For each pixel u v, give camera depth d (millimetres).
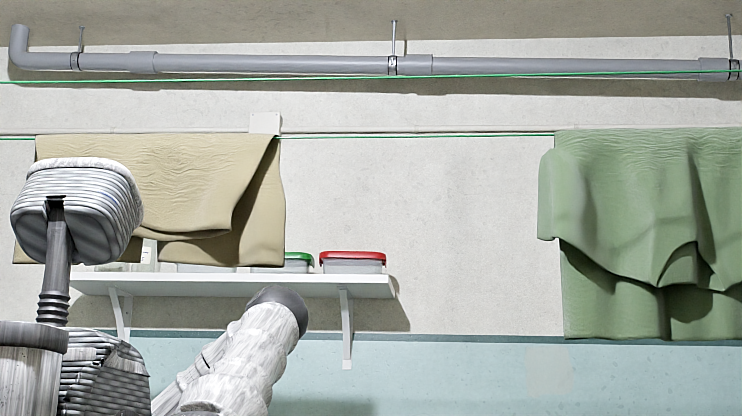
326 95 2806
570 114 2718
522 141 2711
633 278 1770
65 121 2864
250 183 1921
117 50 2911
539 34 2765
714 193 1797
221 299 2673
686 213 1761
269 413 2576
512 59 2627
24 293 2733
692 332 1764
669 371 2505
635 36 2759
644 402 2490
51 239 1422
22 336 1156
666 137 1833
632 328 1769
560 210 1779
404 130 2736
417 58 2646
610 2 2576
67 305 1409
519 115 2732
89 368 1191
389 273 2647
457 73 2647
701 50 2731
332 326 2623
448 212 2676
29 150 2850
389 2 2612
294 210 2721
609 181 1838
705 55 2726
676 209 1765
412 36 2801
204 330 2654
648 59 2595
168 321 2671
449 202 2684
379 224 2686
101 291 2652
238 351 1546
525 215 2653
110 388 1315
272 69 2699
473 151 2717
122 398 1343
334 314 2631
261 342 1590
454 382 2550
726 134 1826
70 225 1422
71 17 2752
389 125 2762
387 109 2776
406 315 2611
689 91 2702
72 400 1158
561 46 2776
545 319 2572
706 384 2487
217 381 1405
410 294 2625
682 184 1785
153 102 2853
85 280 2517
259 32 2806
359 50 2834
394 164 2729
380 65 2659
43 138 1960
